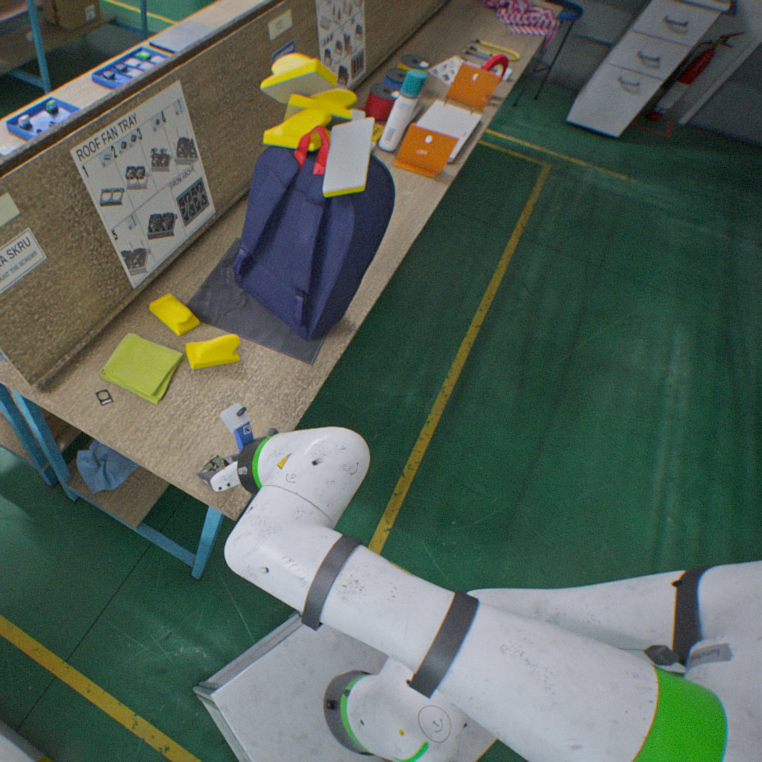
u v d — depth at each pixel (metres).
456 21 2.054
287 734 0.804
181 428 0.912
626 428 2.017
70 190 0.863
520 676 0.328
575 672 0.315
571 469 1.893
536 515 1.779
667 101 3.365
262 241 0.960
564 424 2.005
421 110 1.624
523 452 1.919
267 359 1.014
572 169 3.059
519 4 2.128
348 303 1.021
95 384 0.950
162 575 1.572
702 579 0.391
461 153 1.498
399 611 0.391
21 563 1.561
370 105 1.543
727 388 2.175
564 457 1.920
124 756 1.315
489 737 0.822
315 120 0.741
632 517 1.802
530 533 1.740
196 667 1.440
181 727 1.358
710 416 2.083
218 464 0.817
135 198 0.990
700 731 0.277
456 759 0.802
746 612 0.344
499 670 0.337
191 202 1.132
